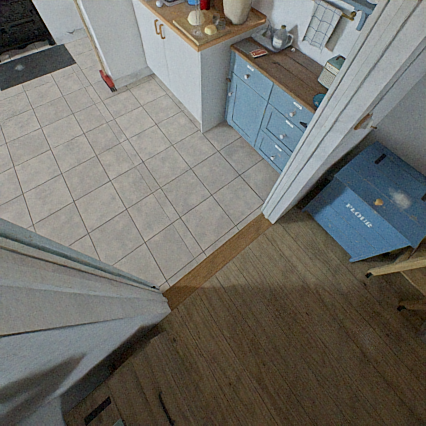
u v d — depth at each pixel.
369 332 1.436
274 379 1.309
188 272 1.590
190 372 1.316
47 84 2.557
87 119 2.302
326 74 1.343
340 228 1.552
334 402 1.268
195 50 1.519
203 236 1.722
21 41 2.719
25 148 2.100
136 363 0.914
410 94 1.201
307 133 1.009
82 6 1.869
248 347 1.382
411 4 0.528
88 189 1.901
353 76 0.726
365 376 1.325
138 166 2.028
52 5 2.660
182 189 1.921
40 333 0.306
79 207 1.817
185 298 1.508
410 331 1.443
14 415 0.588
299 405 1.255
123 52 2.328
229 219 1.796
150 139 2.189
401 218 1.198
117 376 0.893
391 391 1.294
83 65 2.748
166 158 2.080
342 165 1.802
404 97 1.230
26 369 0.378
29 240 0.397
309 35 1.430
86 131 2.221
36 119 2.285
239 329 1.427
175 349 1.368
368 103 0.730
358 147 1.607
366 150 1.425
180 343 1.384
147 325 1.132
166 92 2.537
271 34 1.598
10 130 2.205
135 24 2.212
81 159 2.052
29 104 2.391
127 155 2.087
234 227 1.763
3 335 0.252
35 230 1.716
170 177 1.979
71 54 2.855
